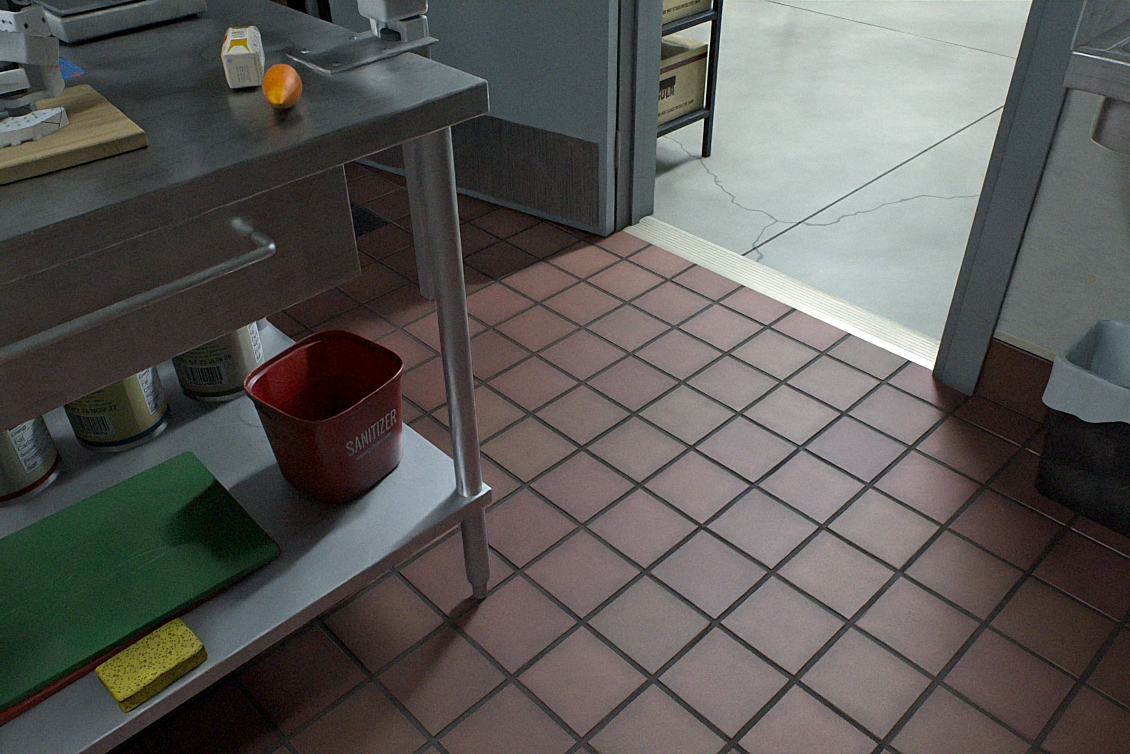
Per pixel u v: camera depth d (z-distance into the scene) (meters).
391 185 2.977
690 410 2.056
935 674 1.512
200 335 1.006
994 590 1.646
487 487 1.509
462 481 1.475
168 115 1.043
